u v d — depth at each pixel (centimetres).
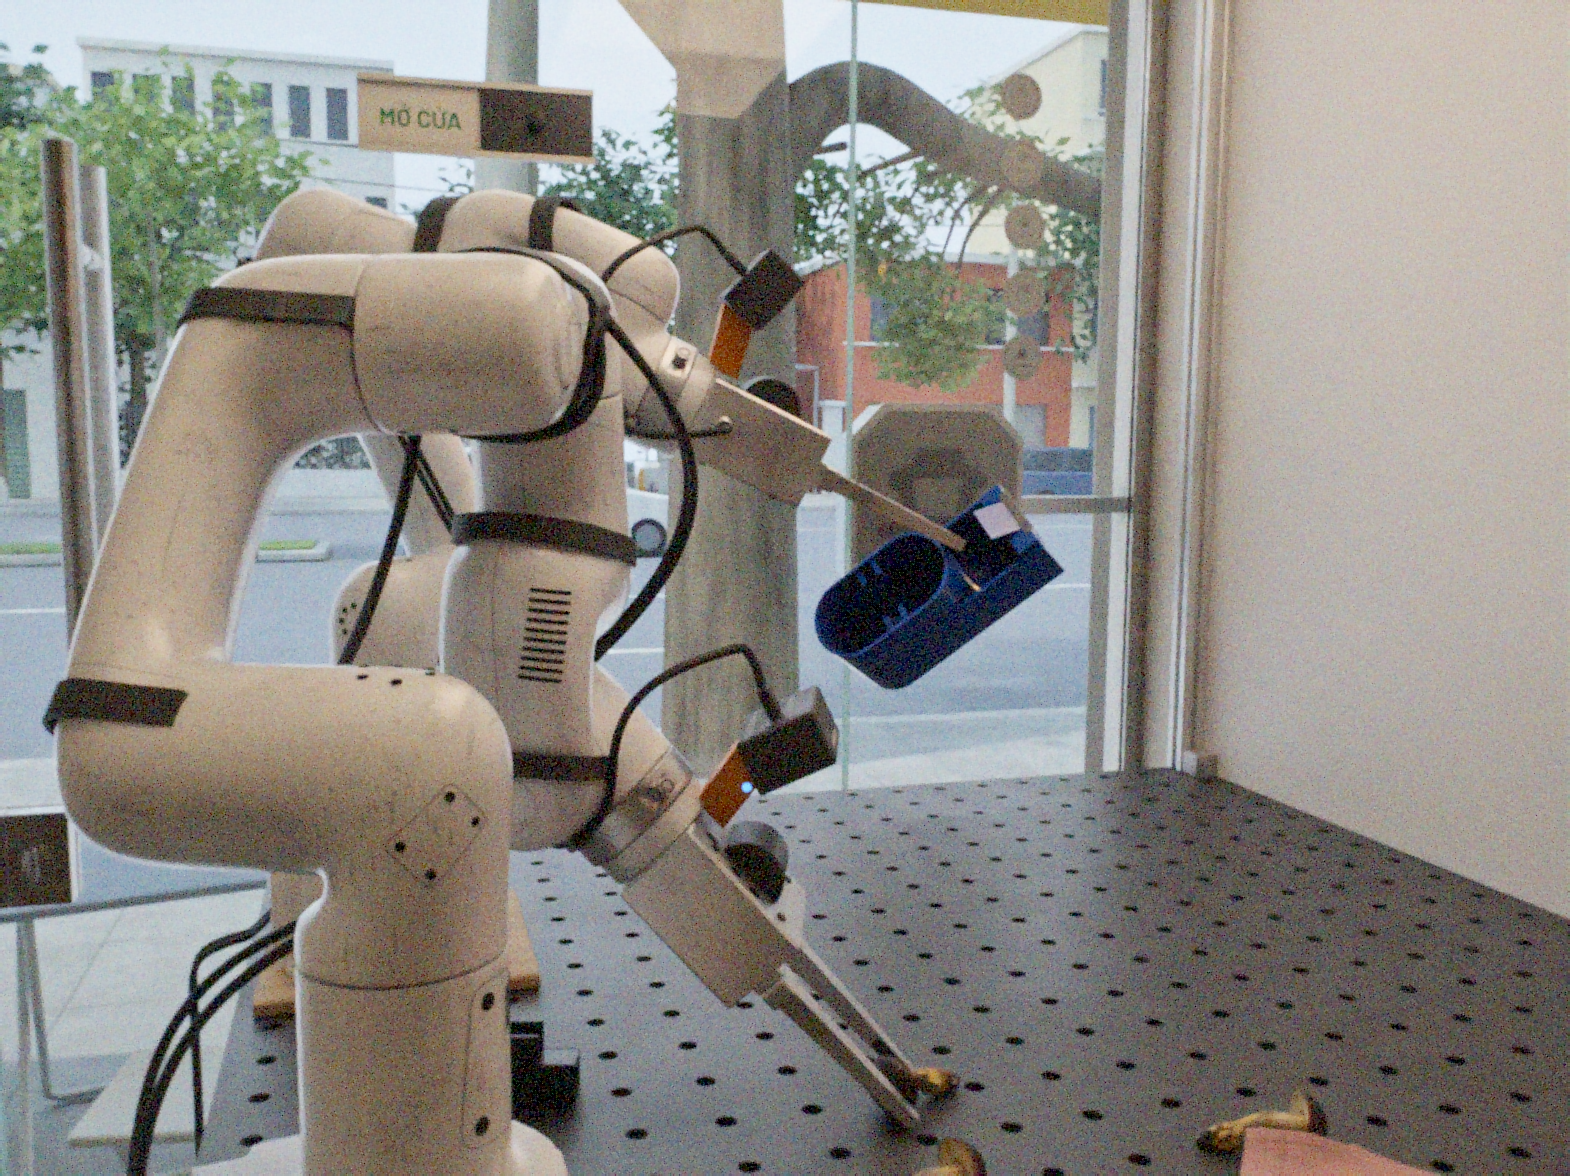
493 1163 52.1
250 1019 89.4
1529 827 113.5
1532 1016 91.3
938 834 132.5
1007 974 97.8
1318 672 138.7
